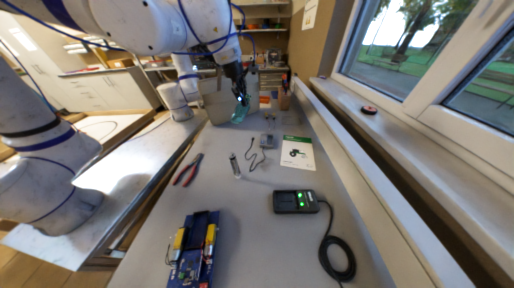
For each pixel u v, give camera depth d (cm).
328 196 38.9
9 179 29.3
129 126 106.2
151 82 221.6
